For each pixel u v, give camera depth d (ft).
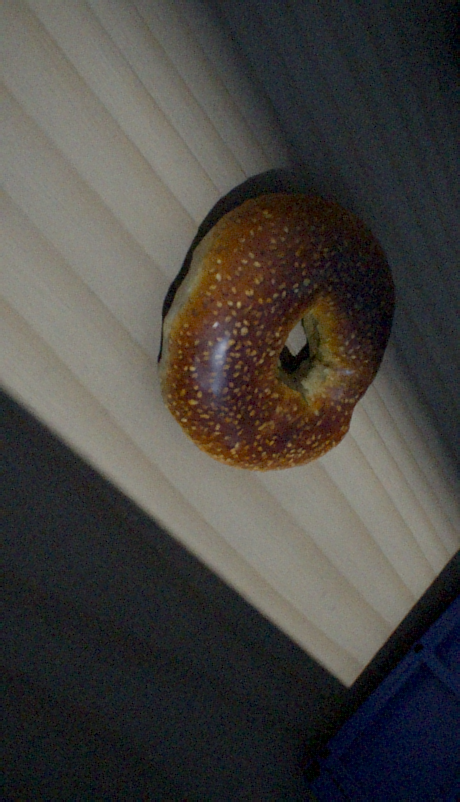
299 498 0.970
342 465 0.990
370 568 1.127
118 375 0.741
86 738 0.937
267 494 0.933
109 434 0.764
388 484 1.063
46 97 0.596
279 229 0.674
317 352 0.826
